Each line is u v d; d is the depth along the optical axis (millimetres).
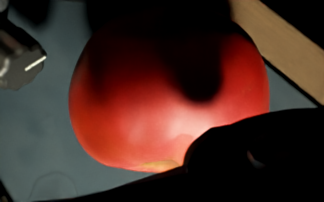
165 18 99
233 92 94
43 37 172
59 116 170
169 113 92
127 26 100
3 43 131
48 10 171
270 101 140
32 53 136
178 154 100
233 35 101
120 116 95
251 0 145
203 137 68
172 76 91
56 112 171
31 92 175
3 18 140
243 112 96
